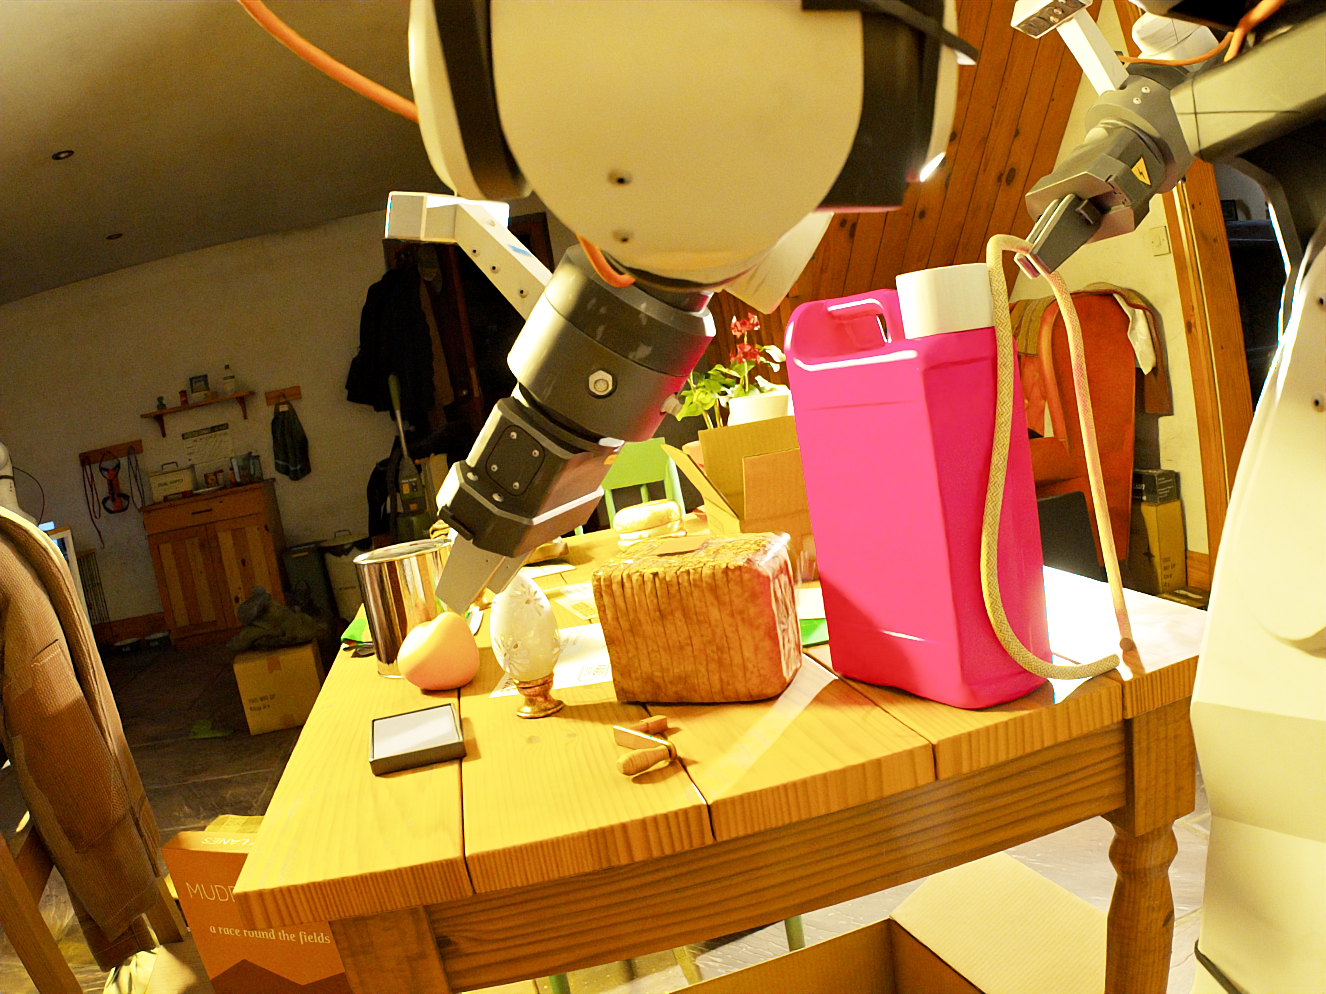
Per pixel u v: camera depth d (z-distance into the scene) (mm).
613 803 609
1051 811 698
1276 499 274
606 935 642
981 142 3245
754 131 236
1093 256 3312
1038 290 3716
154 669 4936
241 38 2674
